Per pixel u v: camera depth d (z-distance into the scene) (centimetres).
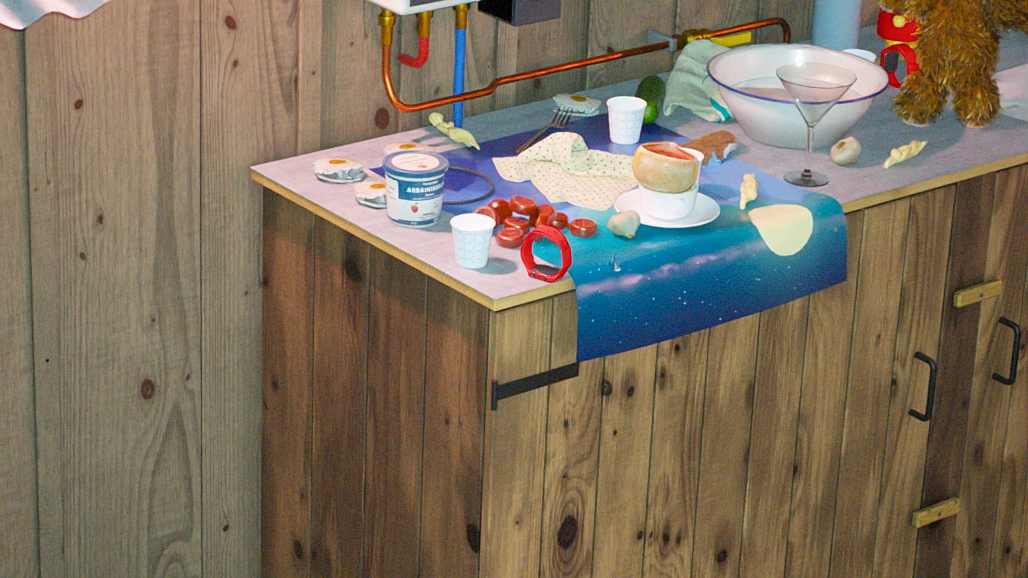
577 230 401.0
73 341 413.7
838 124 435.0
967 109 448.9
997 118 450.4
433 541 409.4
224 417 436.8
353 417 418.9
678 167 402.2
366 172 421.9
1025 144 445.3
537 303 388.9
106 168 406.9
